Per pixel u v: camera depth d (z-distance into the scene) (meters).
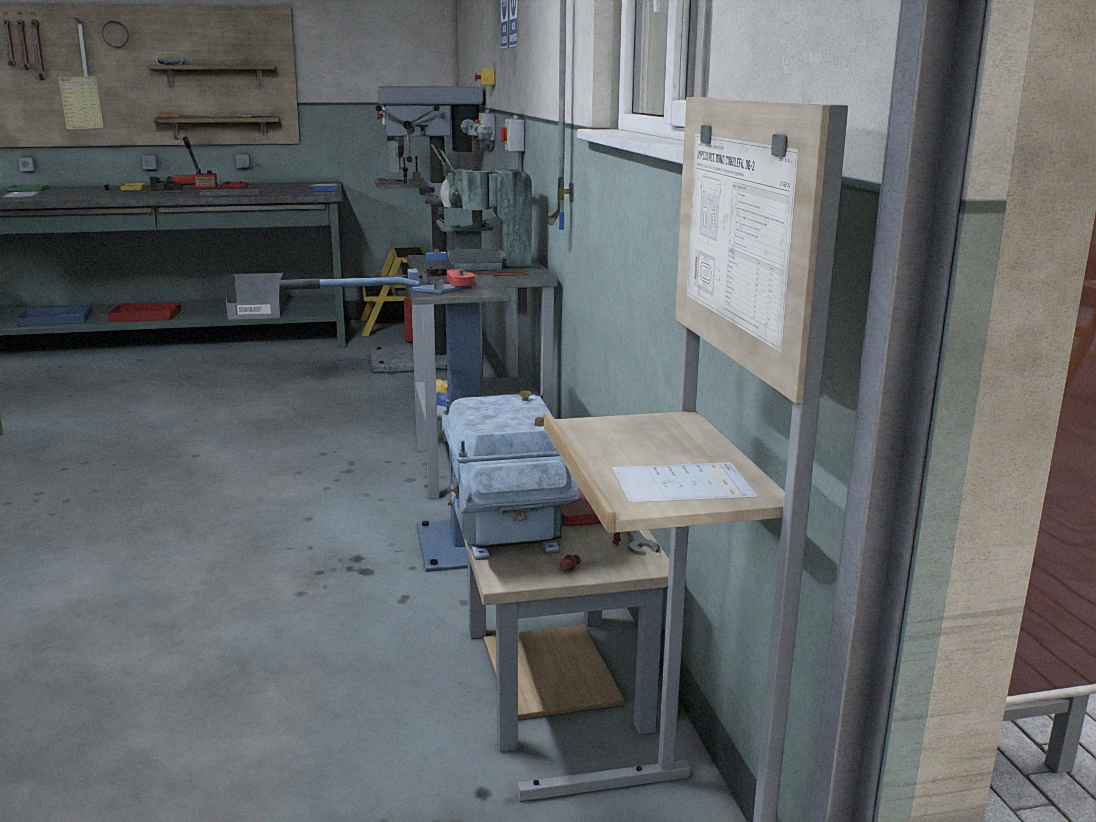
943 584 1.451
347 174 6.227
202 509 3.649
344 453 4.206
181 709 2.490
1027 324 1.340
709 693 2.318
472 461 2.248
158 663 2.685
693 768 2.294
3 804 2.151
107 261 6.093
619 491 1.579
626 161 2.728
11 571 3.175
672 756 2.232
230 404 4.822
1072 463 1.811
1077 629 1.943
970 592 1.466
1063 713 2.243
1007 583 1.476
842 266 1.588
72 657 2.707
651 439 1.808
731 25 1.965
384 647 2.775
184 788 2.211
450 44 6.110
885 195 1.292
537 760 2.318
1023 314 1.334
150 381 5.177
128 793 2.192
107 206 5.307
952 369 1.338
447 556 3.282
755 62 1.865
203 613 2.940
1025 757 2.335
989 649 1.510
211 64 5.846
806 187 1.362
